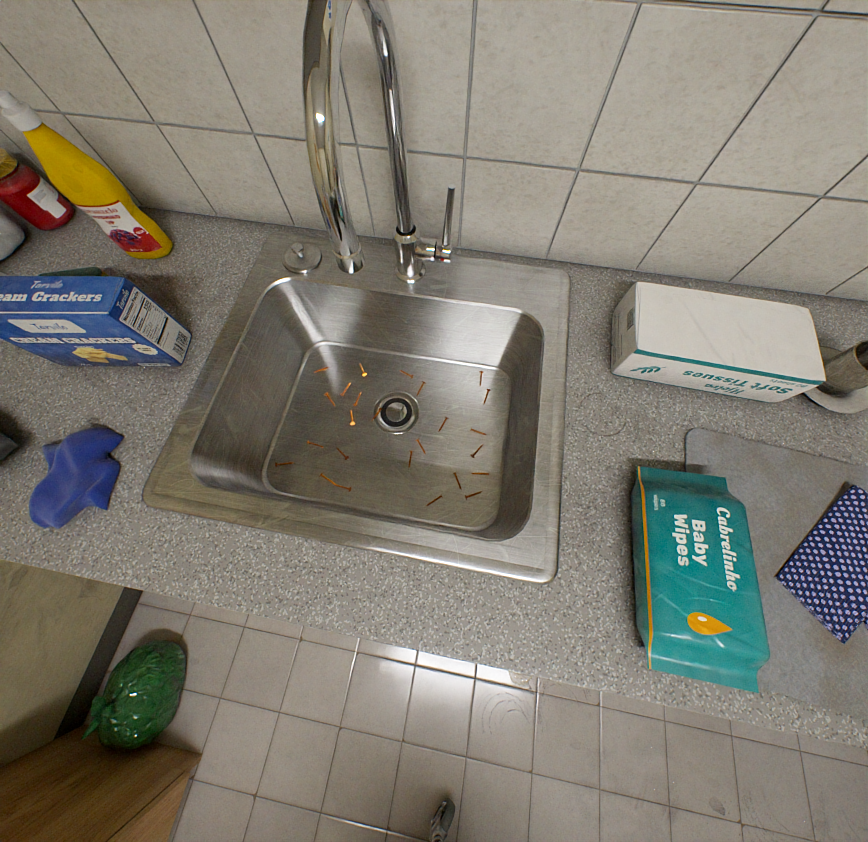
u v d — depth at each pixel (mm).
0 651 830
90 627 1043
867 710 351
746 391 468
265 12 358
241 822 985
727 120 372
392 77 329
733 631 332
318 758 1037
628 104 374
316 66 208
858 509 417
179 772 957
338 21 209
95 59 427
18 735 898
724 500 380
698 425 473
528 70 363
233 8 360
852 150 376
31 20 402
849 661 367
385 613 390
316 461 630
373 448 639
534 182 469
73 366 515
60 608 949
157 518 431
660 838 967
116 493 443
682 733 1053
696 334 444
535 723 1065
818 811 986
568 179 458
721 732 1054
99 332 429
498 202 505
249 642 1150
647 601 359
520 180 470
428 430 651
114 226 532
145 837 829
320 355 715
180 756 1016
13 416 485
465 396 677
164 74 429
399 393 679
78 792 838
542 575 400
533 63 358
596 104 379
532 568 404
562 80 366
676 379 477
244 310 548
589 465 453
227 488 454
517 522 455
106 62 428
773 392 458
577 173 451
